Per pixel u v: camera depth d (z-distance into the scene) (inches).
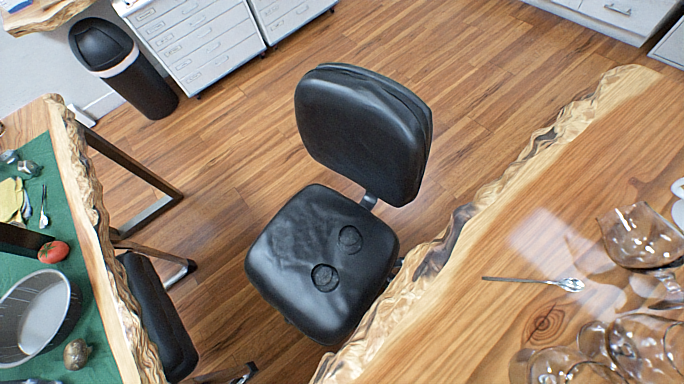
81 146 37.17
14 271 28.97
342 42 82.47
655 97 25.73
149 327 35.23
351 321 33.23
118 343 23.96
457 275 21.91
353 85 24.84
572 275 20.63
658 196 22.02
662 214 21.42
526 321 19.86
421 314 21.14
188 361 35.62
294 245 38.25
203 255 59.70
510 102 63.81
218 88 82.60
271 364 48.49
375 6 87.36
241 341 50.93
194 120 78.33
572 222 22.22
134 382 22.38
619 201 22.33
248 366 46.75
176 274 57.82
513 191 24.09
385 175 28.04
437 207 55.86
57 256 27.46
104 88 81.76
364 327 22.30
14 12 58.30
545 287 20.58
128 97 72.51
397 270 51.86
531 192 23.80
